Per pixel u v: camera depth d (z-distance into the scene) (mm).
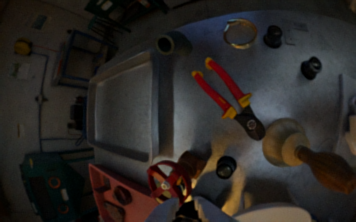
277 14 145
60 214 775
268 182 156
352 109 62
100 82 408
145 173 285
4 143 510
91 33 1813
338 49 77
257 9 836
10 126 646
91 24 1380
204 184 213
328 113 106
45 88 1197
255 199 163
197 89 229
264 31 164
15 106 736
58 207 787
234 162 186
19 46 538
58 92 1408
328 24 78
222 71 190
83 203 1533
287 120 144
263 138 166
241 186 179
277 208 87
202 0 1140
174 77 254
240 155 186
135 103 303
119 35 1929
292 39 135
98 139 401
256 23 170
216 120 210
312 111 125
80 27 1569
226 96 202
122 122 327
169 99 258
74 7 1221
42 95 1158
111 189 364
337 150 82
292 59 142
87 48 1802
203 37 225
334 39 78
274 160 145
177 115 247
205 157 216
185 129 238
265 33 164
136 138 297
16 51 562
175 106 250
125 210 328
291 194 113
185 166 173
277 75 159
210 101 216
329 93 104
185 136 237
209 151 213
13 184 481
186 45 214
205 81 208
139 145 291
